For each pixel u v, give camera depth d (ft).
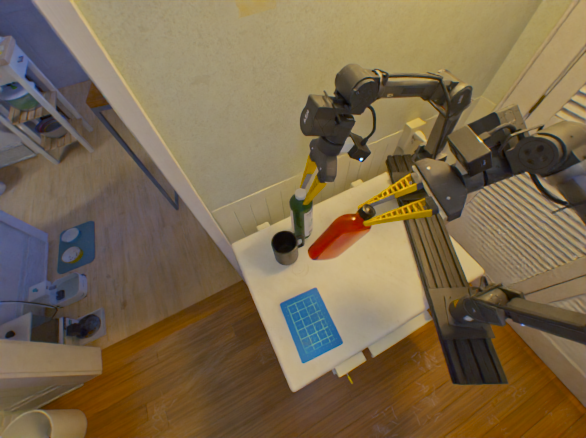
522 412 4.029
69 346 4.279
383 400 4.227
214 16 1.387
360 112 1.576
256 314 5.106
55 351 3.970
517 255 4.011
